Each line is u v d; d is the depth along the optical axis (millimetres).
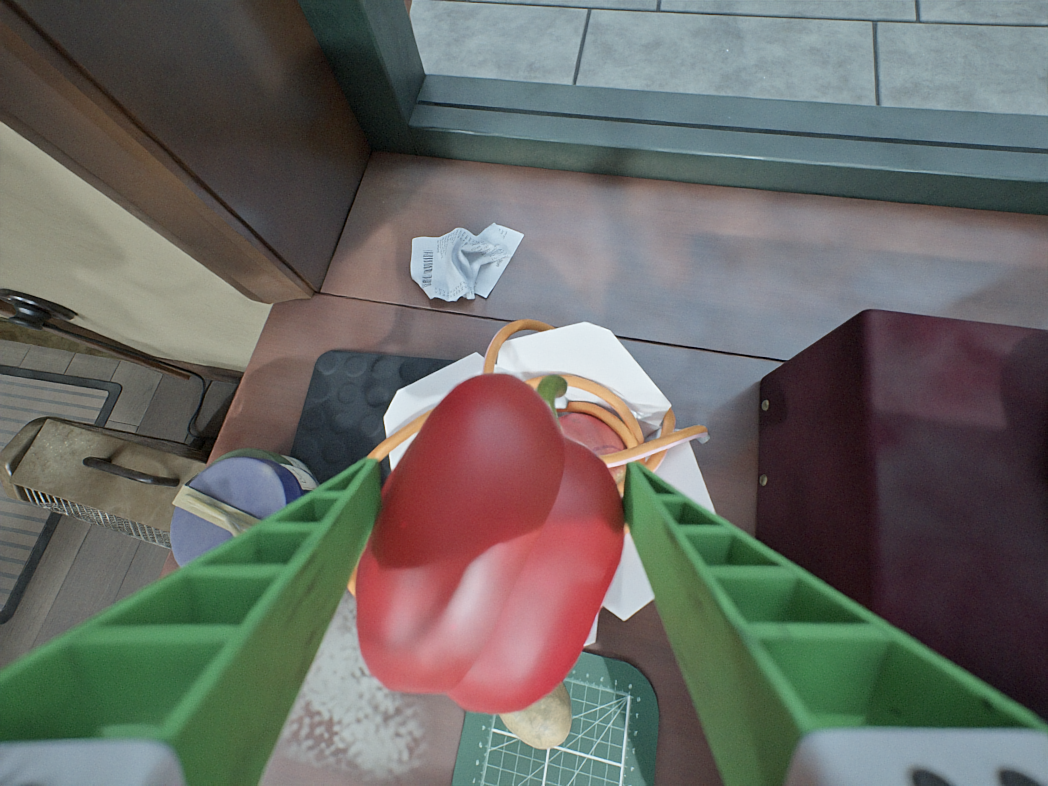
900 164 377
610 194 432
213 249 337
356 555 103
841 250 395
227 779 56
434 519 97
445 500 97
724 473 341
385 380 382
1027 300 368
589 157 425
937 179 378
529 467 103
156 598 68
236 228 320
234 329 609
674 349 376
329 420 374
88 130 238
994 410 218
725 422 354
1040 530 200
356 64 380
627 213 424
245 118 308
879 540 204
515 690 99
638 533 110
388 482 129
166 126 256
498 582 99
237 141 305
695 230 412
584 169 441
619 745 290
